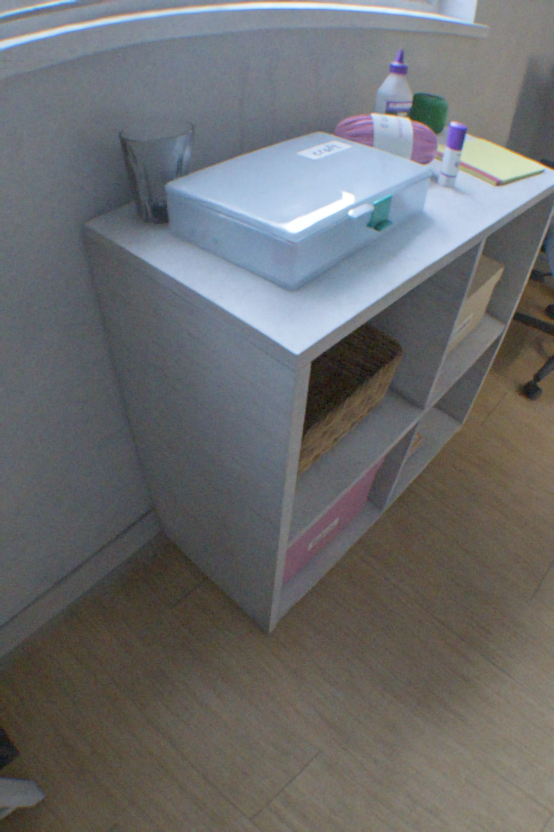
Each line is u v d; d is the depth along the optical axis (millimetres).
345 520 1073
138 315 565
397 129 599
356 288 457
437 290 698
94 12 444
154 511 1061
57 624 973
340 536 1092
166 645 962
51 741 813
